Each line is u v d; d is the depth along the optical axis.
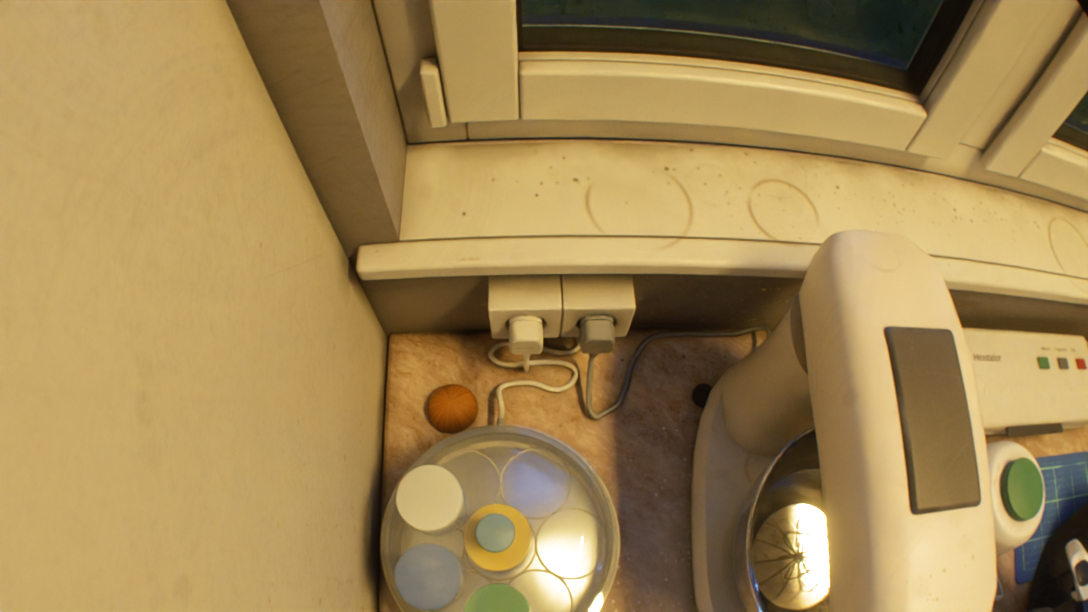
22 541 0.166
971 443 0.351
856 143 0.553
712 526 0.636
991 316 0.661
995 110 0.445
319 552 0.494
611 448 0.709
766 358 0.578
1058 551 0.598
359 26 0.403
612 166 0.587
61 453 0.192
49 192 0.178
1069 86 0.349
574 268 0.565
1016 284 0.524
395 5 0.435
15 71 0.145
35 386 0.178
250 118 0.352
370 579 0.659
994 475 0.453
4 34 0.134
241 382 0.359
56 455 0.189
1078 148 0.452
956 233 0.547
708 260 0.550
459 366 0.750
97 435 0.216
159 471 0.263
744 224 0.560
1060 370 0.619
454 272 0.575
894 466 0.359
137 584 0.236
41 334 0.181
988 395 0.619
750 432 0.638
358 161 0.463
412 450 0.724
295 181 0.442
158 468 0.263
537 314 0.629
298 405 0.459
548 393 0.733
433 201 0.586
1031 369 0.624
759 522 0.616
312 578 0.473
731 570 0.620
